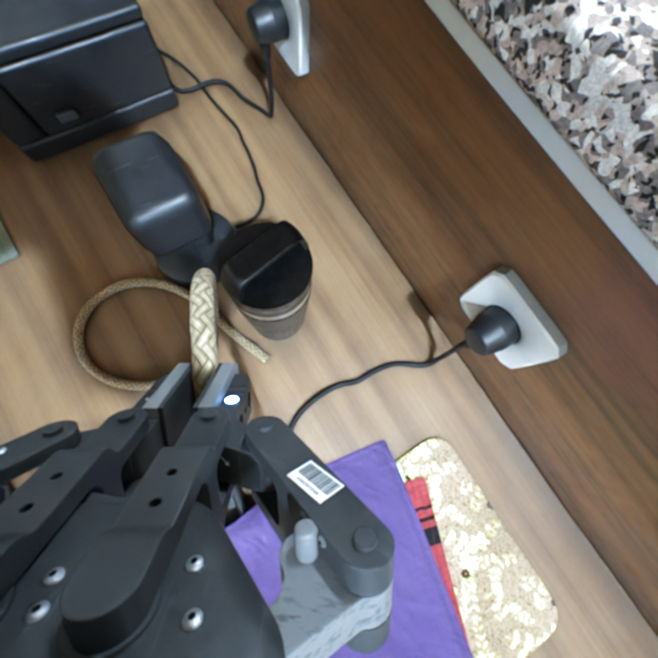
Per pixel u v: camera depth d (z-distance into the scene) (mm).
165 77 455
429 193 339
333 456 415
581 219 223
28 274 434
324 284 461
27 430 395
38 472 90
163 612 66
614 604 404
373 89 331
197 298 163
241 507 371
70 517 85
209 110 506
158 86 460
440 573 391
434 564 391
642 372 242
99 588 62
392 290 467
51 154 462
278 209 480
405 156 342
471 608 387
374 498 401
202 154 490
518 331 313
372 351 446
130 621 61
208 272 189
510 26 155
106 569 64
